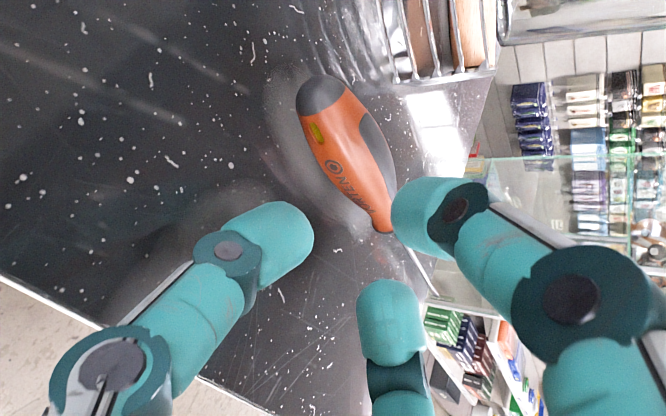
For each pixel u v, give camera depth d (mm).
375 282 128
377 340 119
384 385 114
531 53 2165
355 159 135
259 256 97
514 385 1580
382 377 115
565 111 2378
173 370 72
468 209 82
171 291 82
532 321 55
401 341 117
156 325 74
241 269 92
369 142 134
